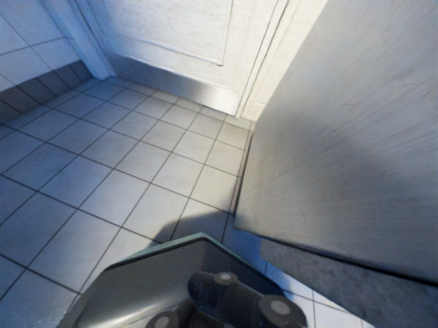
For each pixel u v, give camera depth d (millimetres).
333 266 100
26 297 276
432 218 53
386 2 113
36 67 525
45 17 493
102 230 371
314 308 357
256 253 408
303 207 129
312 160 141
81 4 497
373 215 73
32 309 269
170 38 521
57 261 318
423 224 54
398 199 65
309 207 121
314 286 108
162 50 574
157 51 585
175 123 656
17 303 268
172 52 568
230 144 642
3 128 482
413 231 56
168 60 606
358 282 82
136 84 780
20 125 502
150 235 386
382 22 111
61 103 601
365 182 83
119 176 464
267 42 428
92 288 172
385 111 86
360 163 90
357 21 145
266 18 382
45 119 538
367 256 69
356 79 119
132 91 737
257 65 497
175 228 407
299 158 166
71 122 552
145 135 583
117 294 159
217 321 61
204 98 720
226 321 52
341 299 87
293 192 153
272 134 306
